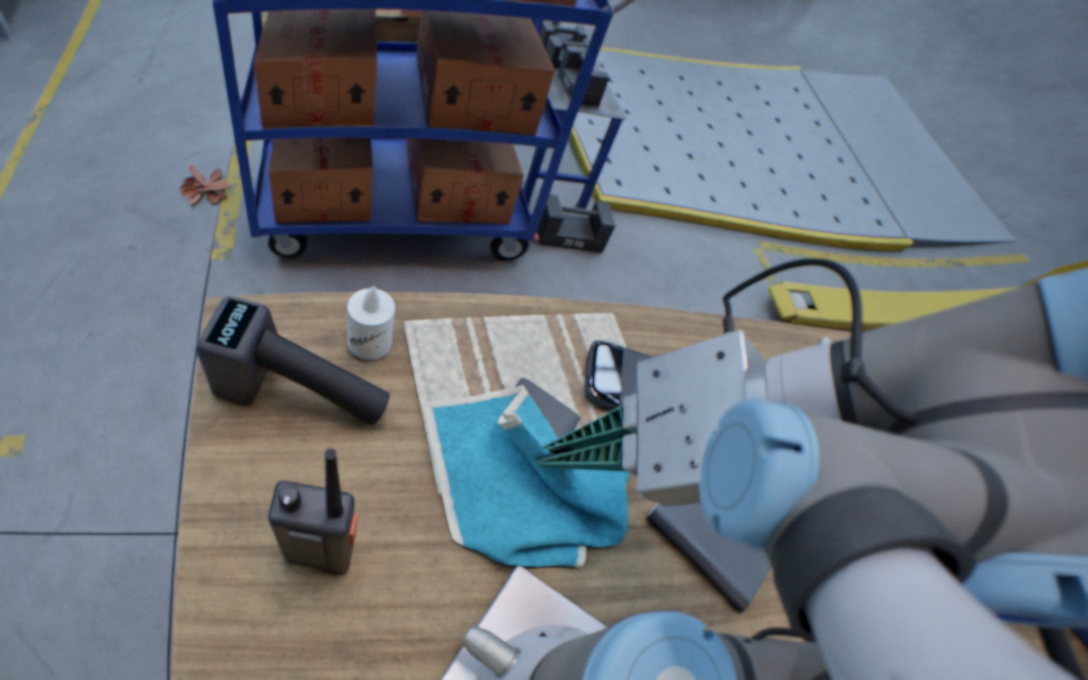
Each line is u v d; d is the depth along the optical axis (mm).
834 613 161
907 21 2545
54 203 1828
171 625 1310
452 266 1717
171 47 2258
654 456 364
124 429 1489
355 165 1393
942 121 2237
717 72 2271
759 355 338
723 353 330
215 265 1699
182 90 2097
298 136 1229
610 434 418
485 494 507
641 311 610
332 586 490
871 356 240
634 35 2443
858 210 1929
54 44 2297
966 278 1862
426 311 595
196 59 2205
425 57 1224
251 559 496
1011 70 2356
